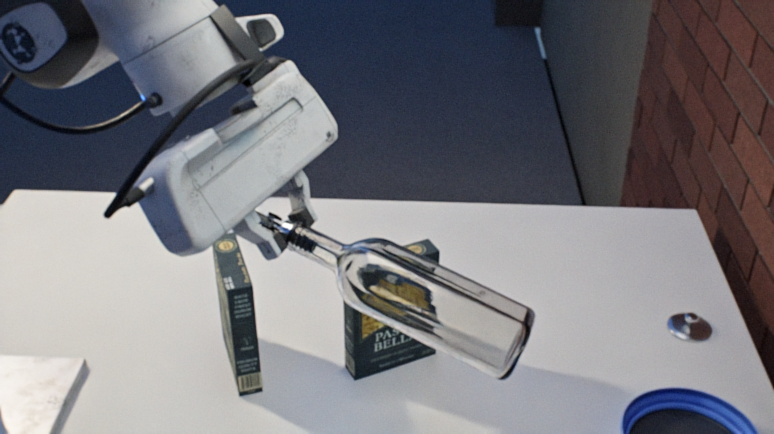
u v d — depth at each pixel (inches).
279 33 30.74
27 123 142.23
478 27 175.20
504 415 51.07
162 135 25.18
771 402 51.92
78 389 52.86
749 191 63.09
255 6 184.77
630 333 56.89
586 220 67.52
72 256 63.82
